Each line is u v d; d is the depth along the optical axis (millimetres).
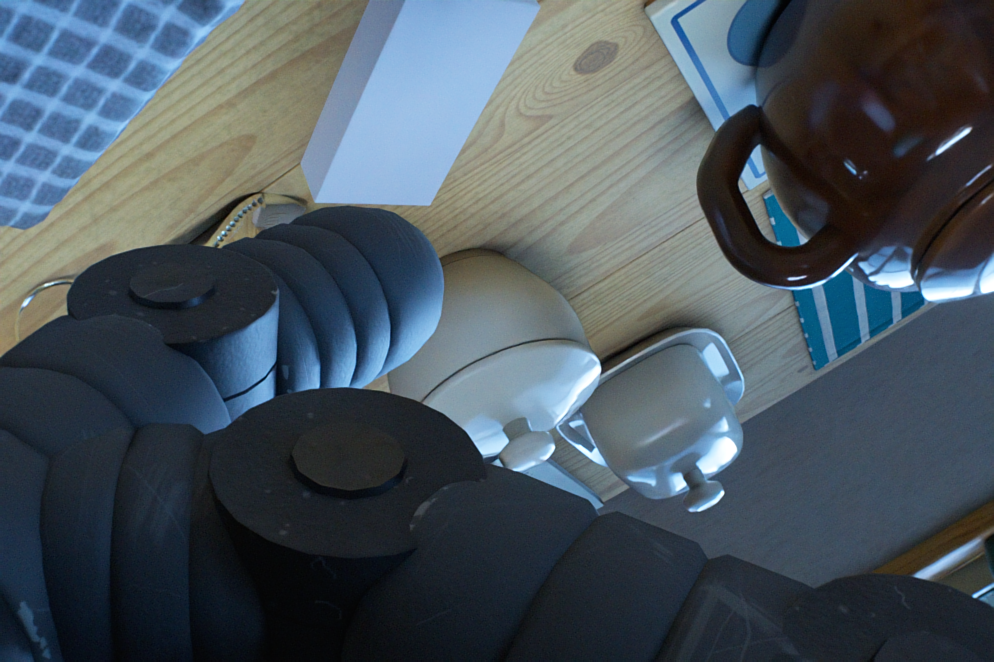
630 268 509
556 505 54
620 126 409
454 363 397
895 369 1126
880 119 307
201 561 51
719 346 608
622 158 428
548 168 415
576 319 427
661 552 51
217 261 76
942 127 295
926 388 1101
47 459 53
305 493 53
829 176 330
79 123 228
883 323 716
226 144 335
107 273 72
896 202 314
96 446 54
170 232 360
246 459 55
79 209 332
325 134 337
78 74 216
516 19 309
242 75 313
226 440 56
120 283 71
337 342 78
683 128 426
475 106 337
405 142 339
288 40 308
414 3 289
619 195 451
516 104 374
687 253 518
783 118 342
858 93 311
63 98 219
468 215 421
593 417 593
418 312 86
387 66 306
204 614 51
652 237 492
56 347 62
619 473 593
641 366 586
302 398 61
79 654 50
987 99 289
